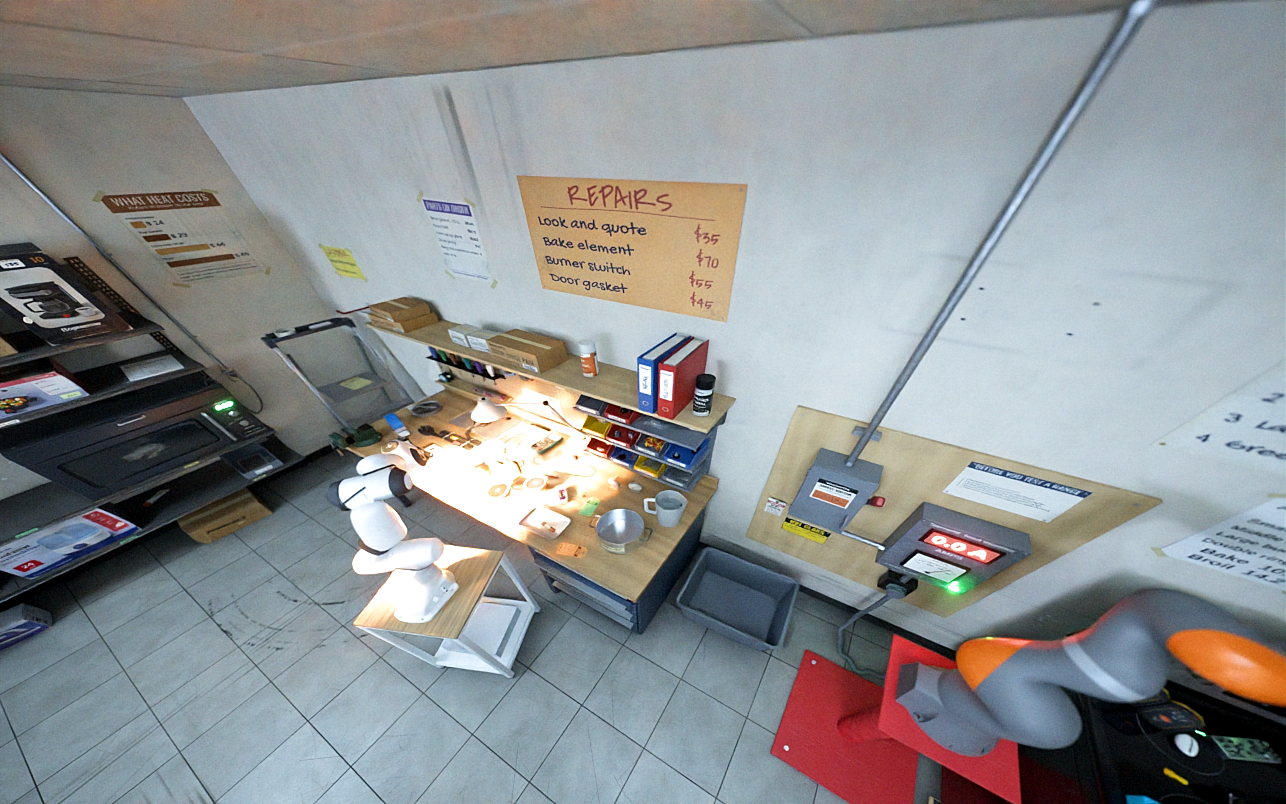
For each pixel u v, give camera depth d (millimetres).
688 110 979
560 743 1727
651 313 1466
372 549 1211
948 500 1365
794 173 961
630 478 2041
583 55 970
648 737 1747
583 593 1893
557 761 1677
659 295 1388
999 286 917
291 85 1538
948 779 1498
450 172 1475
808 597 2293
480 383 2463
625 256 1347
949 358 1074
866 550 1757
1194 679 1071
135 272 2089
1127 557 1211
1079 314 882
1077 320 890
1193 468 973
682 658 2016
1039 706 879
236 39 844
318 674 1944
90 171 1858
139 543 2550
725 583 2359
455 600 1475
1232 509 992
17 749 1697
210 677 1930
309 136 1719
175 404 2117
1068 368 959
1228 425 886
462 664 1873
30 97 1670
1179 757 1025
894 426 1294
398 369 3016
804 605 2253
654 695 1880
